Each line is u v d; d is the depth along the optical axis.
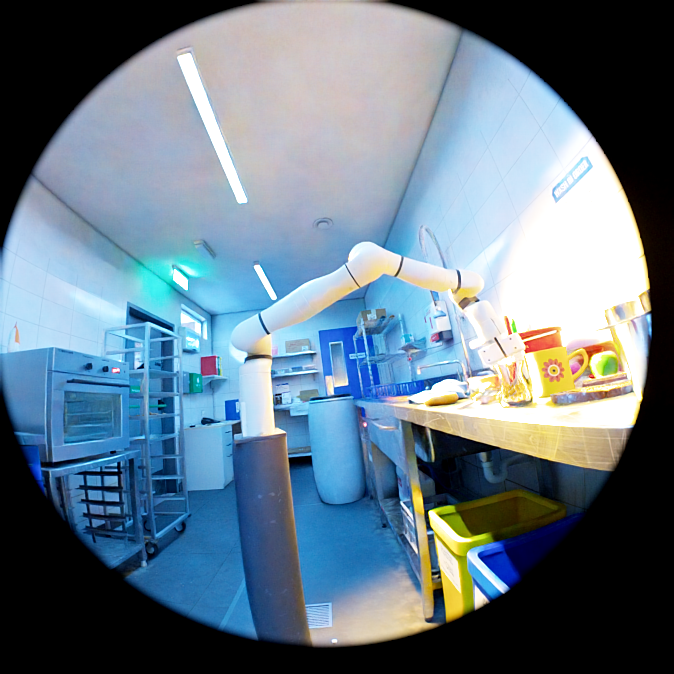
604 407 0.313
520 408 0.481
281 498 0.715
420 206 2.151
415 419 0.814
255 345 0.828
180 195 2.130
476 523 0.950
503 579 0.627
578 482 0.886
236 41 1.145
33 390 1.130
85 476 1.508
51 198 1.790
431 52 1.276
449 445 1.129
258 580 0.640
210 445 3.337
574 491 0.902
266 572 0.643
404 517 1.352
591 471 0.825
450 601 0.786
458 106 1.392
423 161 1.965
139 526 1.517
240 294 4.278
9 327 1.402
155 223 2.407
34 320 1.624
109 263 2.489
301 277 3.938
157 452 3.098
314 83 1.426
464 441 1.132
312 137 1.787
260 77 1.353
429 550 1.016
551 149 0.871
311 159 1.971
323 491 2.466
